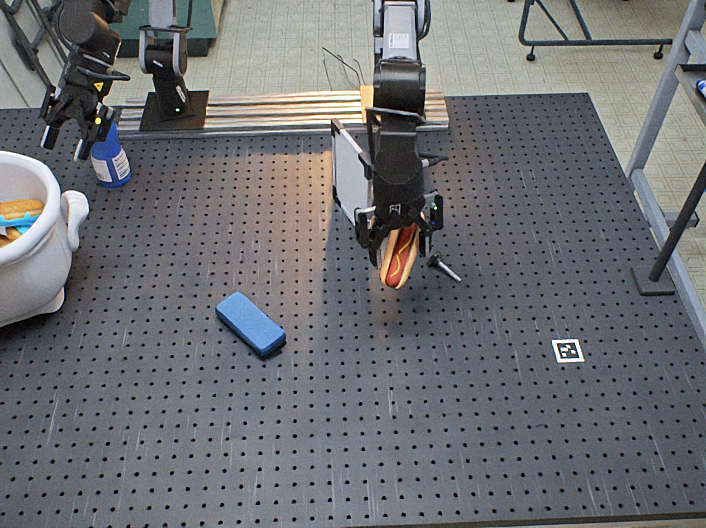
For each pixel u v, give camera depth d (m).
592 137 1.521
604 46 3.047
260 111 1.537
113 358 1.148
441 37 3.101
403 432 1.058
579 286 1.245
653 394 1.099
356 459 1.029
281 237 1.327
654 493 0.993
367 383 1.115
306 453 1.036
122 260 1.290
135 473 1.017
